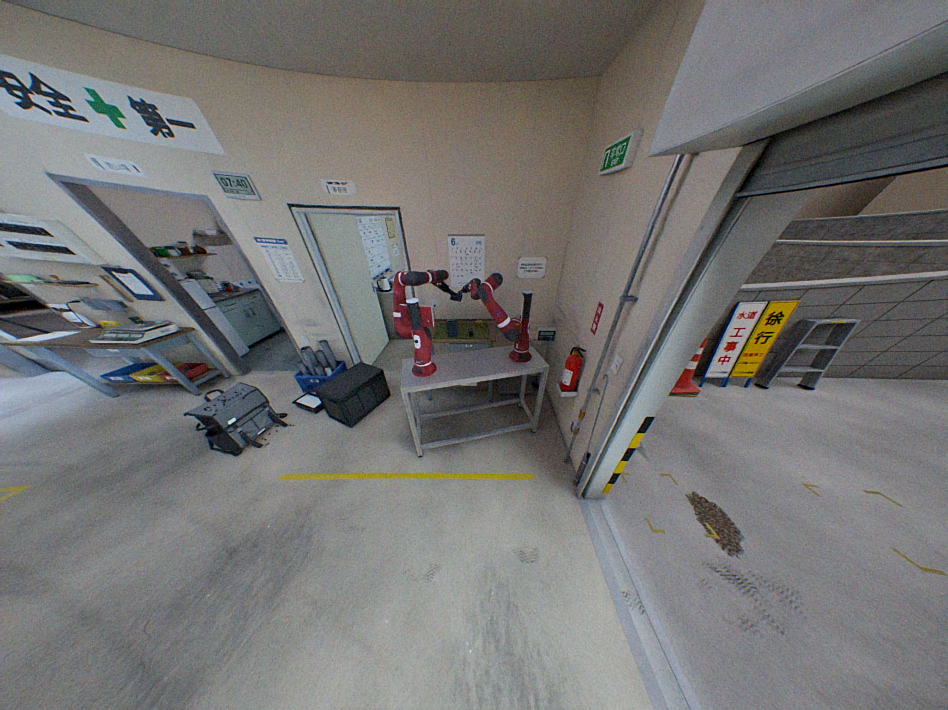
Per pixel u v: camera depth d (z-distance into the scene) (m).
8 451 2.441
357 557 1.584
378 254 4.090
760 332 2.775
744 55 0.526
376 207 2.255
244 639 1.358
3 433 2.613
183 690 1.276
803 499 1.958
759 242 0.838
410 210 2.181
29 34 1.832
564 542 1.643
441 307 2.715
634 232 1.292
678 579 1.517
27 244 2.400
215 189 2.151
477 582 1.474
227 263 4.027
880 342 2.957
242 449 2.289
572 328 2.150
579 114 1.843
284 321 2.841
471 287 2.039
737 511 1.850
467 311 2.740
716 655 1.315
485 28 1.307
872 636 1.447
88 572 1.665
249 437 2.336
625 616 1.381
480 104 1.813
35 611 1.567
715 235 0.853
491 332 2.478
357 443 2.334
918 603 1.575
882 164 0.555
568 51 1.493
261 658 1.305
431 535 1.675
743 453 2.264
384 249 4.338
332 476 2.050
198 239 3.699
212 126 1.945
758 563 1.615
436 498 1.885
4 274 2.549
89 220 2.344
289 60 1.668
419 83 1.767
